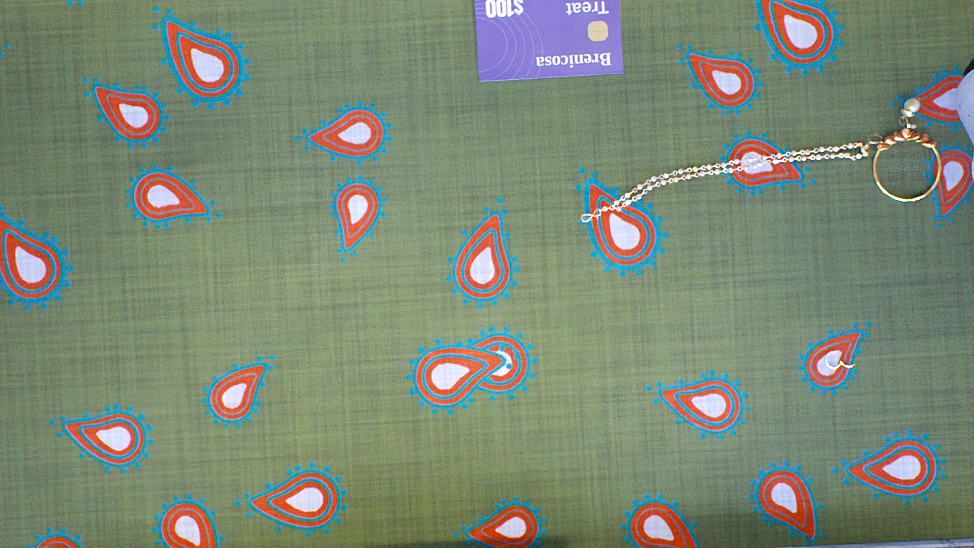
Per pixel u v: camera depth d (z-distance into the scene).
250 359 0.428
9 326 0.428
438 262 0.428
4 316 0.428
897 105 0.428
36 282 0.428
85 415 0.428
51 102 0.429
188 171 0.429
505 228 0.428
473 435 0.427
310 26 0.429
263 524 0.427
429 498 0.427
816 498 0.426
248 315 0.428
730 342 0.427
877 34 0.428
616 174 0.428
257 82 0.429
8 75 0.429
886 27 0.428
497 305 0.427
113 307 0.428
